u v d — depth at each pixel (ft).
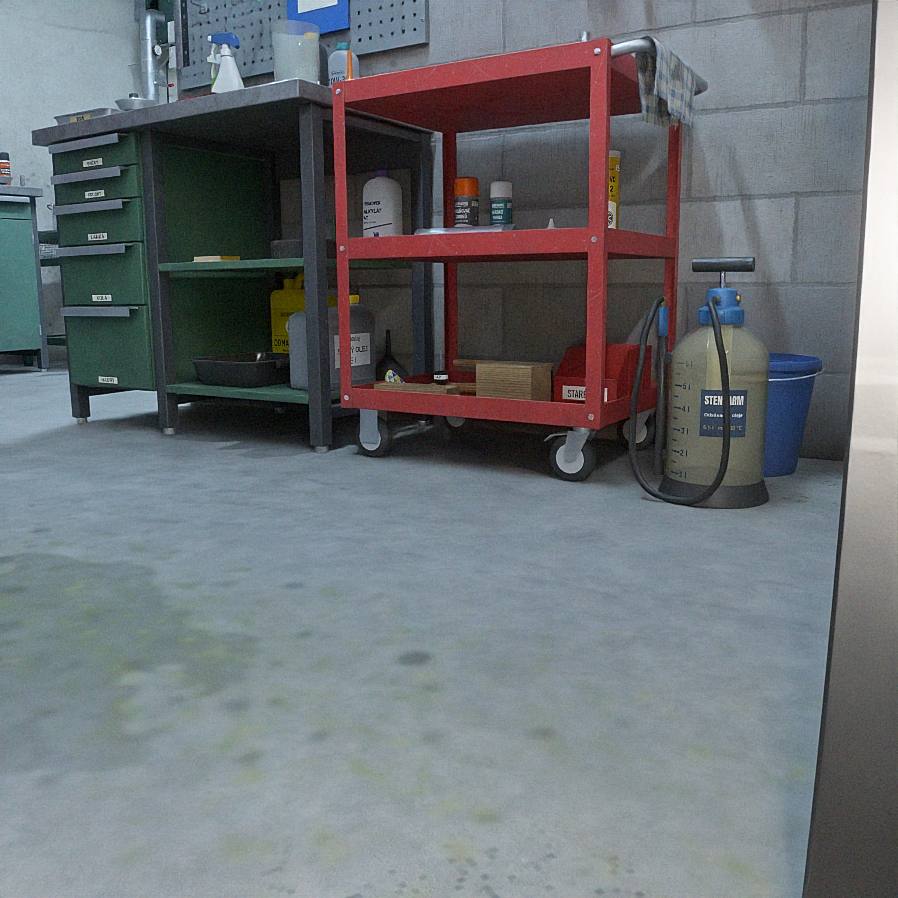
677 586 3.745
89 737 2.491
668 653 3.062
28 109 15.326
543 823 2.090
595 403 5.451
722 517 4.846
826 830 0.849
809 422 6.405
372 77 5.938
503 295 7.600
